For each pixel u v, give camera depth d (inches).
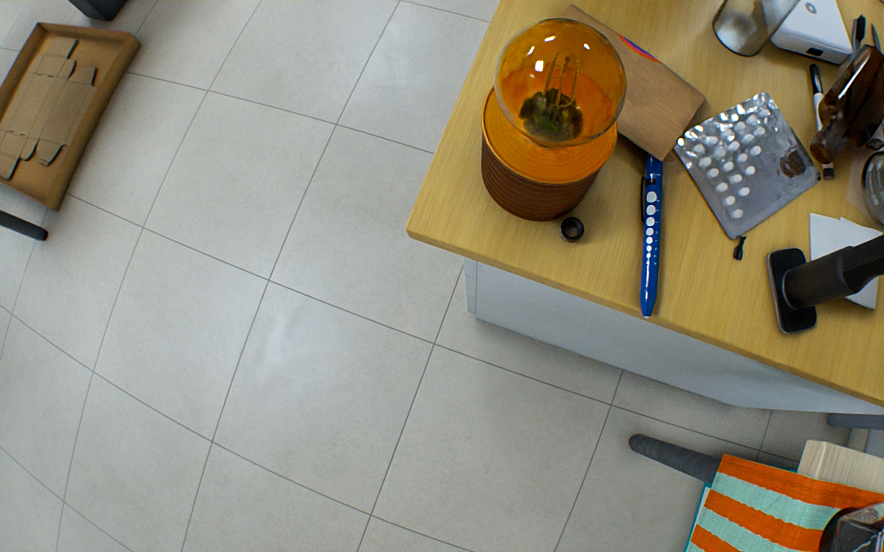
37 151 50.33
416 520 42.17
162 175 49.01
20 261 48.12
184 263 47.13
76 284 47.24
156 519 42.50
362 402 44.24
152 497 42.93
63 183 48.50
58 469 43.51
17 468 43.52
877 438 37.12
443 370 44.53
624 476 42.20
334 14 51.72
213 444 43.84
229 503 42.77
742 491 18.28
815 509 13.86
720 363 25.43
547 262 15.92
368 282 46.14
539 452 42.93
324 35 51.22
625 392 43.58
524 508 42.06
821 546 13.42
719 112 16.70
